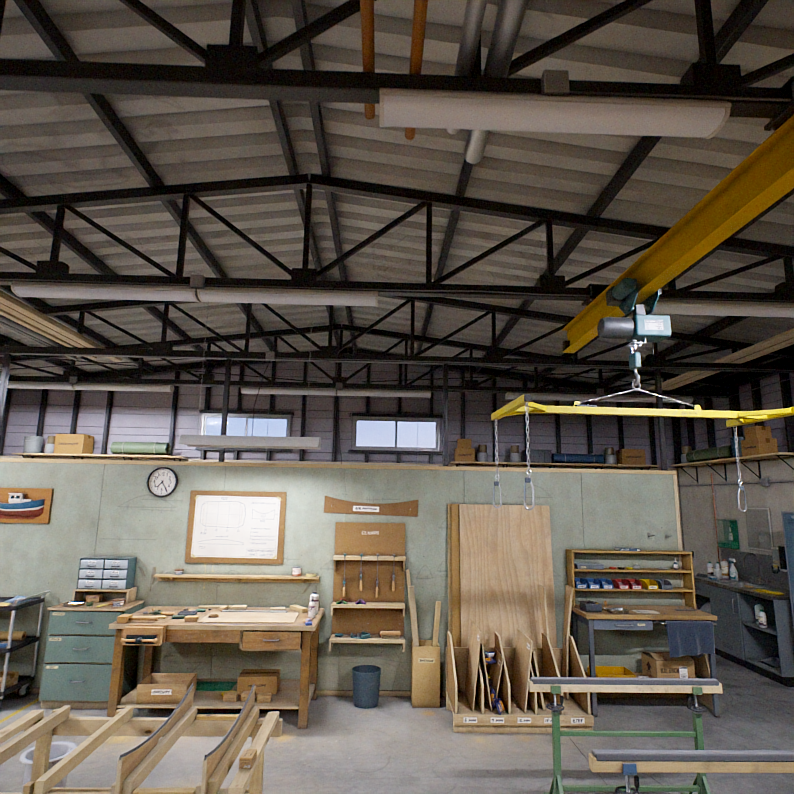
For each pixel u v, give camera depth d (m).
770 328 5.786
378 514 5.524
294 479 5.569
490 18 2.655
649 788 3.269
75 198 3.925
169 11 2.780
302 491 5.549
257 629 4.547
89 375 8.701
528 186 4.039
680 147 3.330
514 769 3.842
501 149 3.589
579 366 5.894
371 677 4.950
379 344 8.533
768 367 5.954
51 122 3.460
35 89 1.986
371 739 4.282
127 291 3.780
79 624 4.866
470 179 4.041
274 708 4.488
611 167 3.605
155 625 4.510
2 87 1.979
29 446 8.220
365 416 8.783
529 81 1.985
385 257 5.518
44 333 5.276
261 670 4.966
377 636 5.234
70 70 1.937
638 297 3.298
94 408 8.728
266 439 4.959
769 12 2.424
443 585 5.425
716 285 5.042
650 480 5.678
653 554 5.542
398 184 4.157
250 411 8.707
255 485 5.546
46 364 8.080
